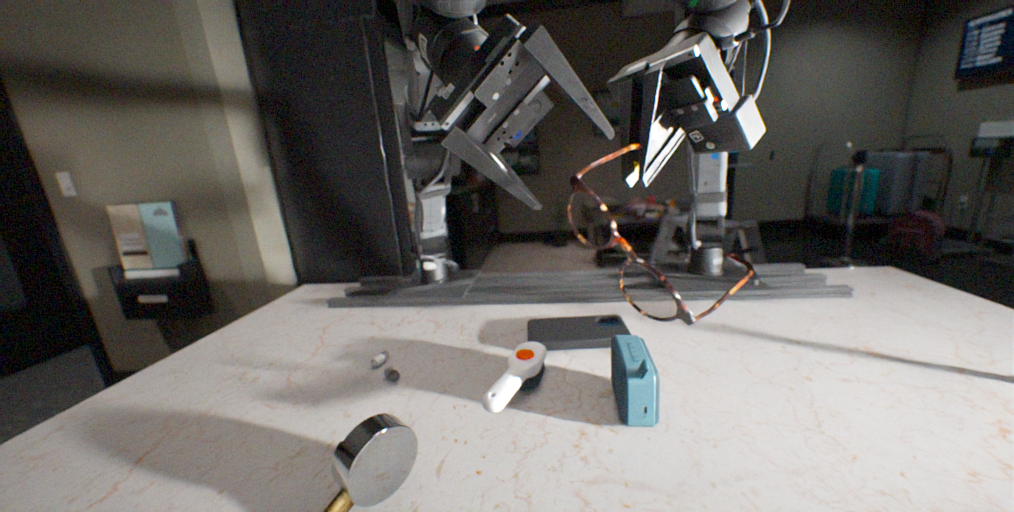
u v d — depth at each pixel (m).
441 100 0.301
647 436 0.394
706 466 0.352
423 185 0.608
